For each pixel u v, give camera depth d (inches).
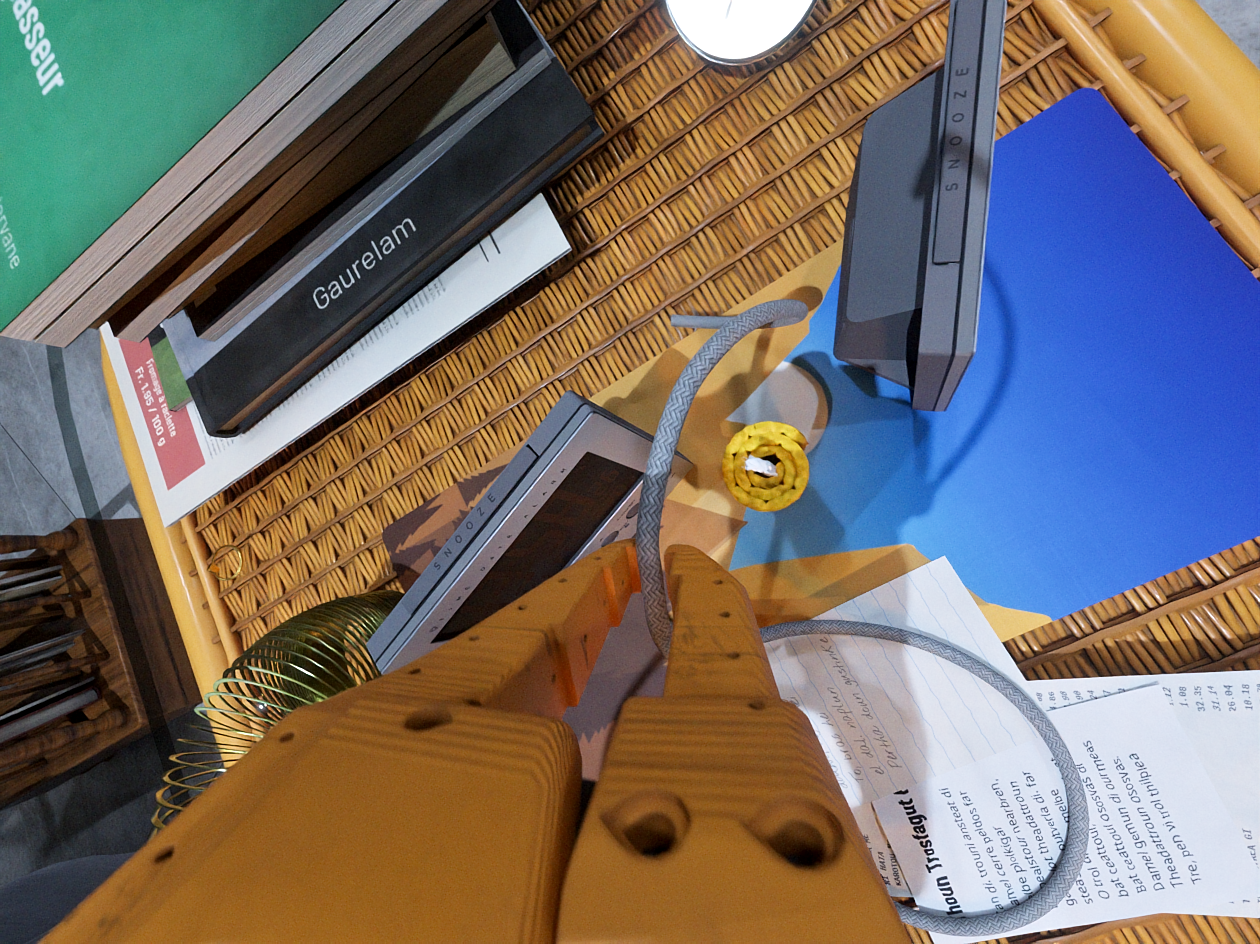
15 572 33.43
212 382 9.97
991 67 4.47
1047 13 7.88
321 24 6.00
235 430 10.49
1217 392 6.64
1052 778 6.96
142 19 6.85
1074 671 7.56
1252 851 6.38
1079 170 7.17
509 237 9.11
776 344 8.23
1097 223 7.09
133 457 13.01
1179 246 6.82
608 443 6.01
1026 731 7.06
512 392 10.46
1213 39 7.17
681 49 9.72
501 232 9.16
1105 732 6.84
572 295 10.07
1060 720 6.98
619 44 10.03
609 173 9.95
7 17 7.71
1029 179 7.34
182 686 32.34
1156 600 7.30
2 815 44.29
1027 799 7.02
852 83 8.83
